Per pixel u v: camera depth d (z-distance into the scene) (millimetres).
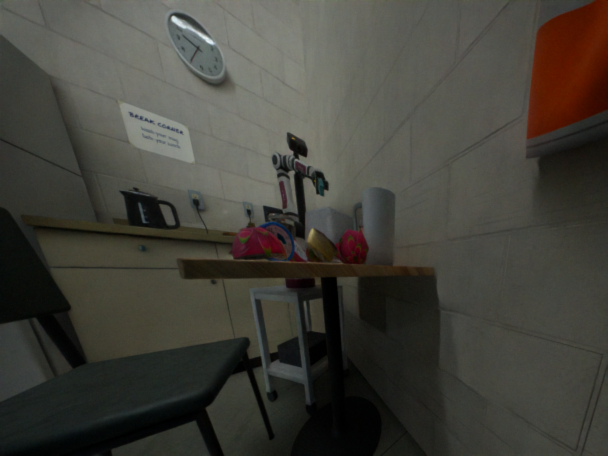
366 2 746
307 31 1470
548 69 253
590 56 208
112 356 904
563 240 328
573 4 227
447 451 656
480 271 468
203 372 455
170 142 1221
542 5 257
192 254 1036
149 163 1178
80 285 816
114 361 496
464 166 471
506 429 460
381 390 1081
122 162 1111
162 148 1203
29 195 778
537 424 399
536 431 402
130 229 871
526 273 383
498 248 424
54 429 292
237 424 893
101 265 845
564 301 337
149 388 392
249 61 1419
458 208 500
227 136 1400
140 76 1108
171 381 417
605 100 203
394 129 692
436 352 643
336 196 1350
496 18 374
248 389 1147
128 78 1082
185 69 1218
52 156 885
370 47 760
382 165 789
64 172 928
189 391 386
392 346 905
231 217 1486
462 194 485
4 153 720
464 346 538
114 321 892
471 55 424
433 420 702
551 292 351
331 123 1257
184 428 864
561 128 243
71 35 953
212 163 1368
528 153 309
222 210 1444
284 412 972
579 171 301
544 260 355
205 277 229
